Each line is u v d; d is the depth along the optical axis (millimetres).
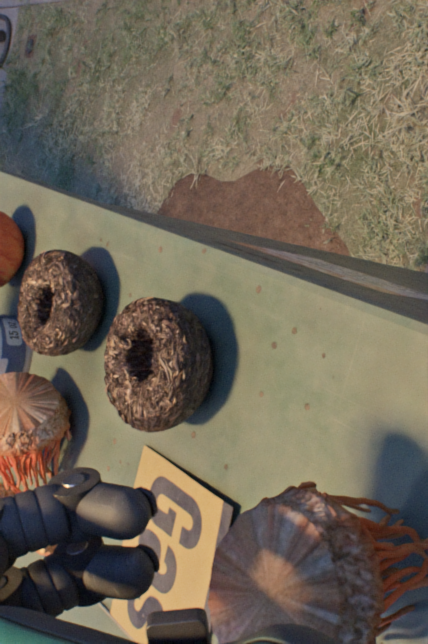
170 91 2110
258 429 406
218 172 1907
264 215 1740
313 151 1614
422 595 317
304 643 135
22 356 628
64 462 574
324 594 255
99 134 2415
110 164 2344
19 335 629
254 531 285
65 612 555
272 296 405
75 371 572
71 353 579
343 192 1566
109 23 2417
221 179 1895
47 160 2705
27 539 251
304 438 378
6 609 182
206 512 427
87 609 531
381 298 501
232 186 1847
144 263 508
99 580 257
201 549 431
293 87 1712
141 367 452
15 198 687
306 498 282
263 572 277
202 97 1987
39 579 257
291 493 290
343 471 357
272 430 397
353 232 1536
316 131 1643
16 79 2947
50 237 624
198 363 411
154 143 2154
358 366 355
